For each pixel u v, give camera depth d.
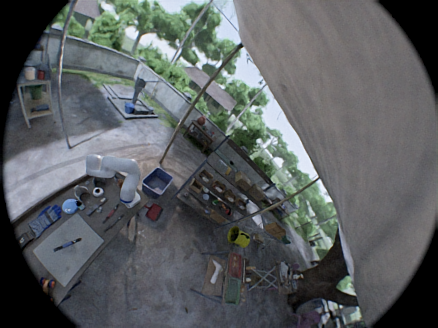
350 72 0.081
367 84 0.063
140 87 1.960
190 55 8.669
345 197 0.249
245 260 0.955
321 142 0.327
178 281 0.786
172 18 4.246
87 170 0.267
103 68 1.667
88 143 0.927
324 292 0.846
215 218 1.705
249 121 15.831
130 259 0.645
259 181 4.325
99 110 1.313
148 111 2.441
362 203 0.156
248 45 0.412
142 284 0.531
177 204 1.636
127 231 0.828
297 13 0.074
